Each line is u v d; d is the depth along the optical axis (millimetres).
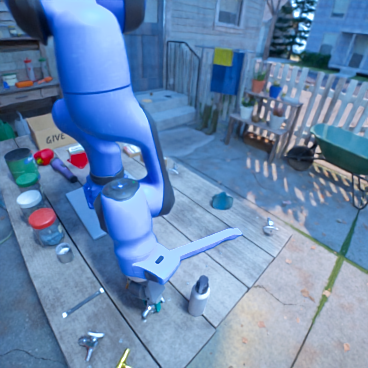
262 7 4962
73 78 270
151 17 3307
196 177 973
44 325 1104
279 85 2511
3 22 2075
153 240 409
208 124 3687
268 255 650
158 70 3857
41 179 902
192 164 2588
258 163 2701
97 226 696
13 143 1165
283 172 2563
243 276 589
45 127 1261
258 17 5040
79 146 1055
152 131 383
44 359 976
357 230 1820
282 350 1068
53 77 2701
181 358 423
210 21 4070
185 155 2756
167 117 3346
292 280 1416
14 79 2192
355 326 1163
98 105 293
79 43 248
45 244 611
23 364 949
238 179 2386
